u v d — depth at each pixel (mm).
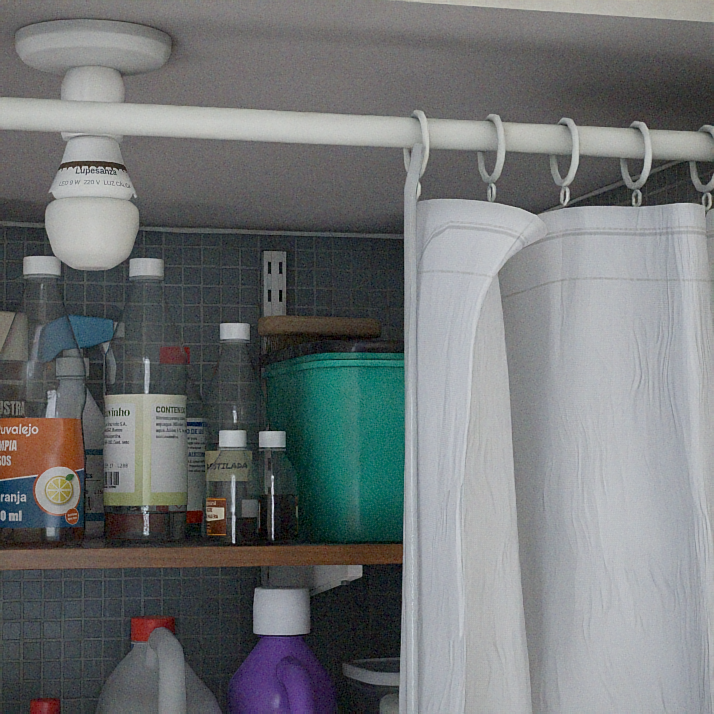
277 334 1961
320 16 1119
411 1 1085
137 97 1359
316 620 2085
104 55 1140
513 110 1411
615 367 1128
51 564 1637
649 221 1105
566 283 1146
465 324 1038
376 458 1763
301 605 1805
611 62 1247
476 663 1094
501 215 1044
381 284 2131
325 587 1827
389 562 1719
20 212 1954
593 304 1135
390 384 1764
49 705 1791
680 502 1086
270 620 1797
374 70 1270
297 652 1797
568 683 1122
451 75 1286
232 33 1162
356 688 2092
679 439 1080
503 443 1114
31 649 2000
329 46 1198
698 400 1070
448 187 1791
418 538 1089
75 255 1144
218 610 2057
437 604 1065
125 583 2032
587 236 1140
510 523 1112
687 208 1068
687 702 1093
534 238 1055
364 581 2103
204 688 1773
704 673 1060
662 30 1157
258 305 2091
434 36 1171
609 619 1116
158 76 1287
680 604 1097
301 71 1272
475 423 1105
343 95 1353
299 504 1854
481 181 1754
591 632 1117
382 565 2110
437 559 1063
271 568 2044
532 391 1171
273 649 1796
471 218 1057
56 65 1158
